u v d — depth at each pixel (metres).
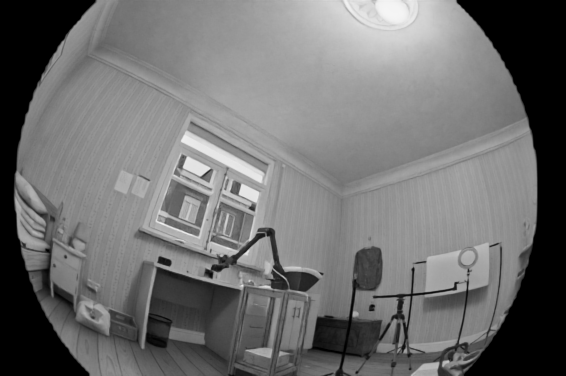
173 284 2.002
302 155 3.520
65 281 1.091
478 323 1.409
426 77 1.811
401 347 2.010
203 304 2.134
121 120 2.042
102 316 1.111
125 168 2.003
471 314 1.595
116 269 1.707
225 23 1.735
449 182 2.626
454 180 2.564
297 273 2.648
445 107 2.050
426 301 2.251
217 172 2.798
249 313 1.878
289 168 3.520
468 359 0.342
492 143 2.057
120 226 1.849
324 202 3.863
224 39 1.912
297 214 3.389
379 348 2.392
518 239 1.340
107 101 1.939
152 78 2.321
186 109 2.621
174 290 1.989
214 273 2.370
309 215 3.548
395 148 2.945
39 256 0.790
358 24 1.546
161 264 1.513
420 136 2.605
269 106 2.718
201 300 2.135
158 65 2.225
